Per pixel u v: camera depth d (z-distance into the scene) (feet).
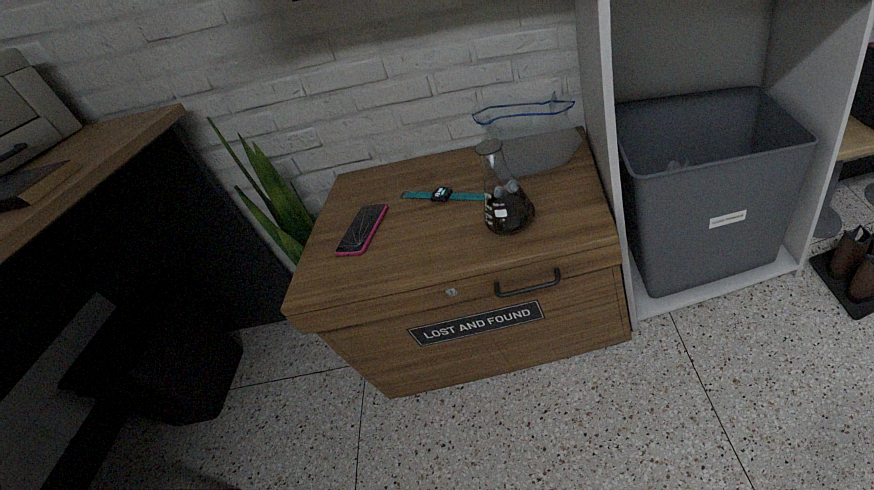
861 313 3.902
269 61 1.913
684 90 3.716
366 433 2.287
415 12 2.314
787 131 3.591
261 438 1.954
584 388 3.027
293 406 2.240
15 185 0.732
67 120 1.132
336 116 2.383
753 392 3.174
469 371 2.703
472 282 2.152
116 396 1.327
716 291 3.747
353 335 2.005
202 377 1.887
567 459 2.535
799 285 4.163
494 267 2.167
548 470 2.441
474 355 2.623
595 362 3.235
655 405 2.997
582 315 2.882
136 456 1.464
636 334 3.517
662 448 2.715
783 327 3.732
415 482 2.123
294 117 2.199
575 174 2.908
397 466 2.172
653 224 2.953
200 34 1.562
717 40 3.551
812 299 4.027
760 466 2.666
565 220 2.522
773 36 3.684
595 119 2.642
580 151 3.146
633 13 3.068
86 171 0.973
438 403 2.654
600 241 2.428
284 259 2.680
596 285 2.752
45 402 1.112
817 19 3.059
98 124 1.285
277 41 1.886
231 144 2.001
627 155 3.694
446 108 2.816
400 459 2.219
